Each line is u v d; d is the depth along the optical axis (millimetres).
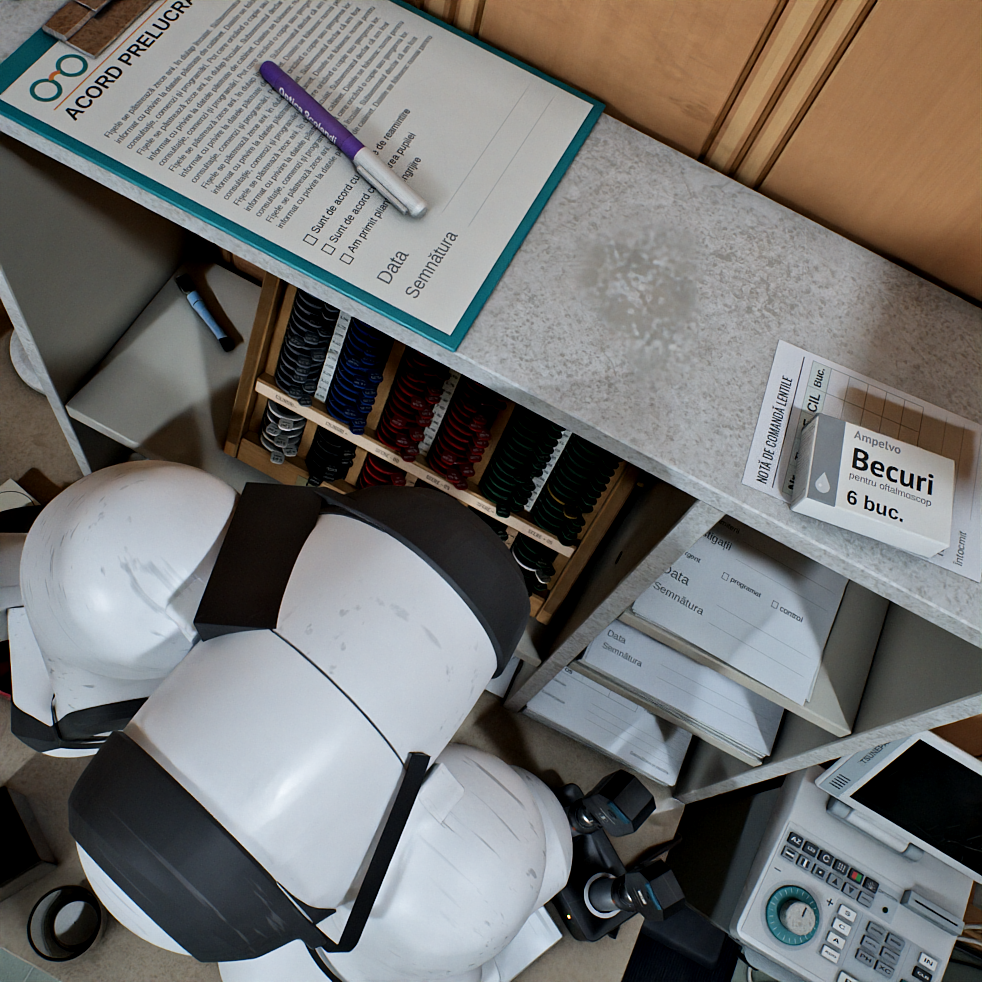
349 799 378
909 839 1157
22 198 723
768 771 887
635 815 801
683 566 770
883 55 549
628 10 597
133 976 928
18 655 693
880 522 537
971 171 583
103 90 577
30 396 1147
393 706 387
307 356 839
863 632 781
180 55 599
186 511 426
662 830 1081
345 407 850
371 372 826
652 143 650
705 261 616
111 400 952
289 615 393
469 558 418
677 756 1088
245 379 872
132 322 992
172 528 420
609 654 880
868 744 740
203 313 999
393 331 563
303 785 367
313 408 872
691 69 611
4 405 1137
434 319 555
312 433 904
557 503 864
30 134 564
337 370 854
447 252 576
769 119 616
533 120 633
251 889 357
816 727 814
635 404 562
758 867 1166
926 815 1127
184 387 973
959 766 1073
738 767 943
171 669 439
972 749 1202
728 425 568
